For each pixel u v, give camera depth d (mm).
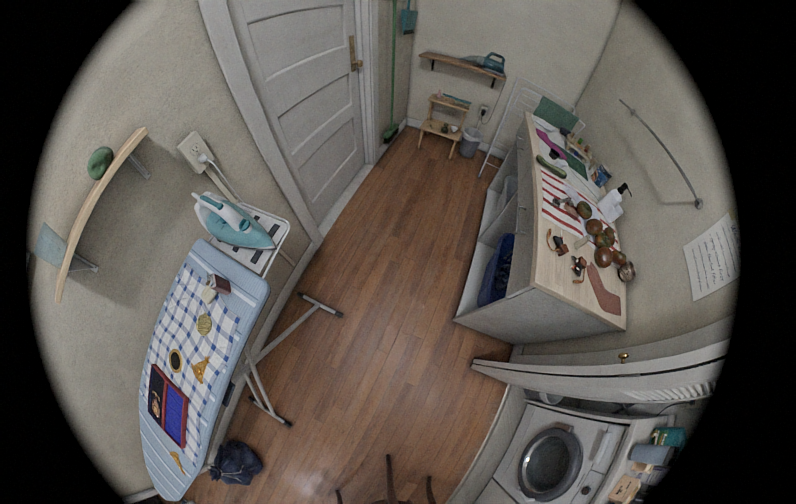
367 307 1271
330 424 957
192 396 290
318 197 1342
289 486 711
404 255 1420
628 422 212
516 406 967
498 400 1000
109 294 216
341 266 1383
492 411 971
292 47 532
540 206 569
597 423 376
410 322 1233
